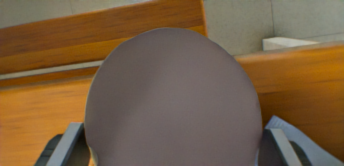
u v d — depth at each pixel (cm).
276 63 16.7
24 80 53.1
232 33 88.2
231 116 13.2
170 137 12.2
